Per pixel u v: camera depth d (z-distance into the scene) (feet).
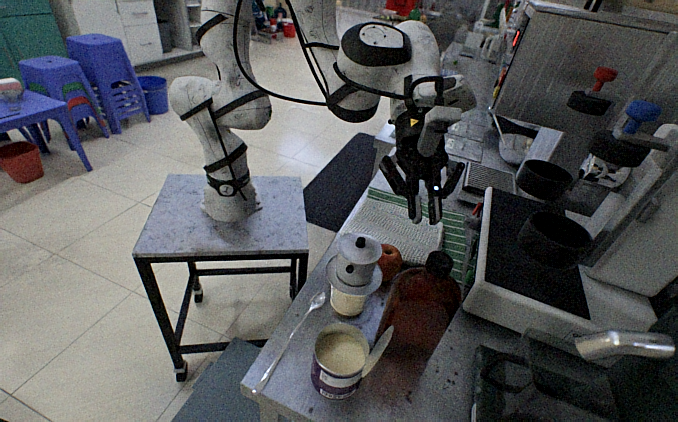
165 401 3.925
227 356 3.191
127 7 11.104
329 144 9.740
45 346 4.249
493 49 7.969
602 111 1.851
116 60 8.121
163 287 5.164
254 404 2.889
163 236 2.954
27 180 6.660
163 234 2.973
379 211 2.628
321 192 7.707
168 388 4.040
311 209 7.153
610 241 1.572
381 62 1.657
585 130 2.289
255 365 1.598
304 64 16.186
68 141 7.674
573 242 1.745
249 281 5.463
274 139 9.554
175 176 3.694
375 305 1.964
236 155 2.859
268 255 3.027
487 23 13.304
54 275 5.091
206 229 3.092
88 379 4.008
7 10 8.639
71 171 7.192
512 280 1.819
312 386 1.554
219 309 4.984
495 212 2.329
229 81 2.487
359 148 9.732
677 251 1.651
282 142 9.470
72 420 3.665
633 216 1.475
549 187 2.107
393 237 2.378
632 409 1.149
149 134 8.886
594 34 2.003
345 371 1.456
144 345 4.416
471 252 2.230
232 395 2.924
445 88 1.567
